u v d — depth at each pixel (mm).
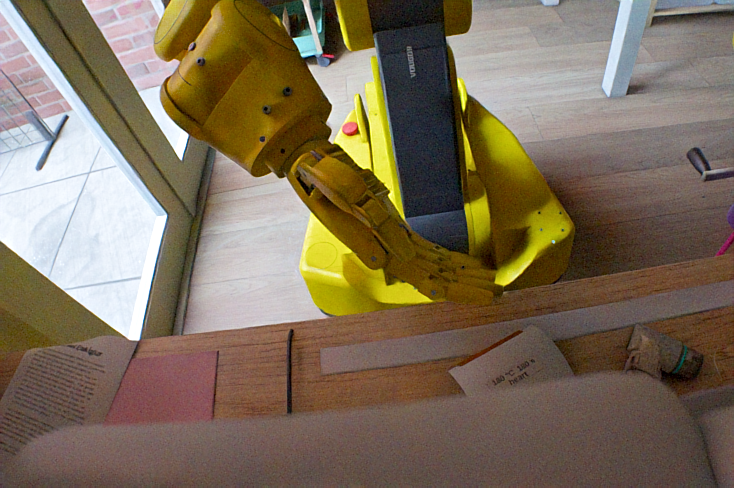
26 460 77
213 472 70
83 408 392
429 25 654
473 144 1017
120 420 381
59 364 424
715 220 1231
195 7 324
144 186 1261
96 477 72
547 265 881
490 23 1991
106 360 419
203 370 399
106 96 1100
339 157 336
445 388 361
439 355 378
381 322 404
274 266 1380
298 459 70
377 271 910
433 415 73
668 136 1445
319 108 328
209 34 302
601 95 1608
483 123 1053
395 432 72
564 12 1976
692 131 1443
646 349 326
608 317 371
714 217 1237
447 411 74
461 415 72
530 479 62
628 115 1528
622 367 345
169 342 423
